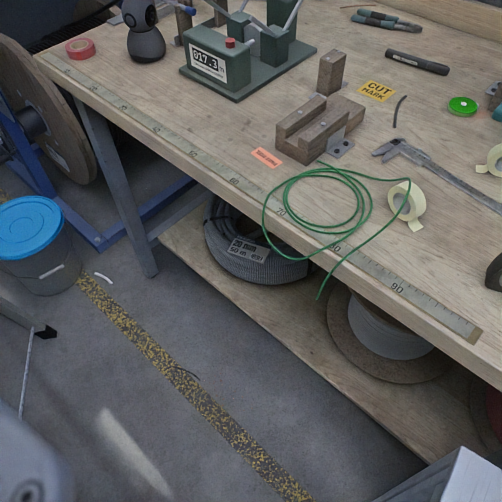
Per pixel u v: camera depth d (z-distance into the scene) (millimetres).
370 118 780
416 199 590
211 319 1546
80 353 1481
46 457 77
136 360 1460
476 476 482
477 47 918
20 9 1783
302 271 1348
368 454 1263
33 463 76
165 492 1218
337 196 665
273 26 851
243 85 826
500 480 479
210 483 1229
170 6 1040
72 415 1355
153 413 1352
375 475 1229
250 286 1392
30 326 1438
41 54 950
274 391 1383
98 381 1420
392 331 1101
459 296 552
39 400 1387
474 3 912
